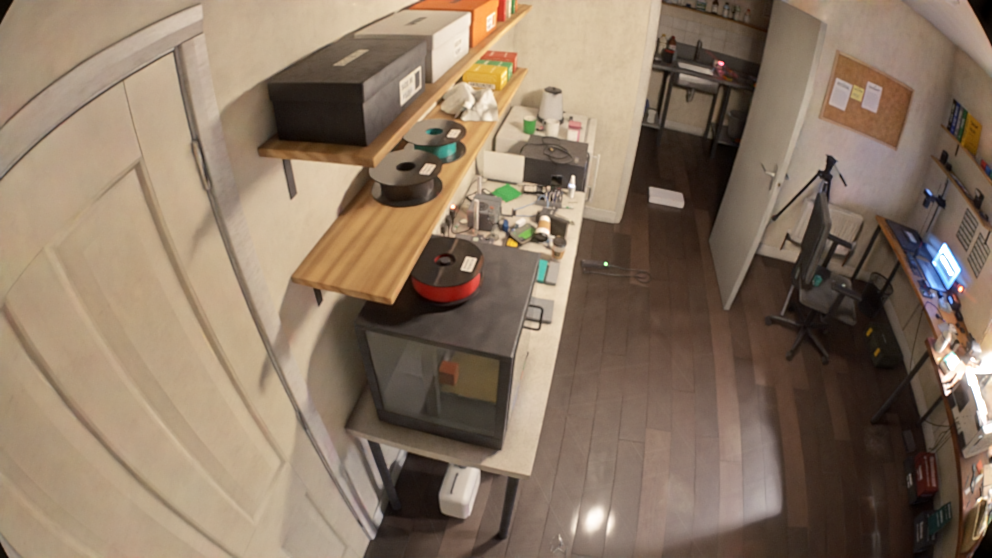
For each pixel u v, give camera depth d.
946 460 1.745
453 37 1.101
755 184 2.655
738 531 1.885
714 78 4.089
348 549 1.625
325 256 1.076
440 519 1.978
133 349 0.583
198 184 0.675
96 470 0.490
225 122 0.700
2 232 0.302
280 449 1.077
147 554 0.584
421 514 1.991
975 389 1.277
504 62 2.005
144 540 0.583
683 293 3.118
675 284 3.182
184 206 0.652
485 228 2.213
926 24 1.735
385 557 1.821
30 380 0.370
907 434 2.129
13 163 0.298
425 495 2.063
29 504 0.321
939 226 2.320
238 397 0.901
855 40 2.163
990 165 1.533
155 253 0.614
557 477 2.153
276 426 1.048
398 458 2.099
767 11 3.894
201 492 0.763
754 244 2.623
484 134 1.559
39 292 0.383
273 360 1.003
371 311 1.203
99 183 0.465
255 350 0.929
